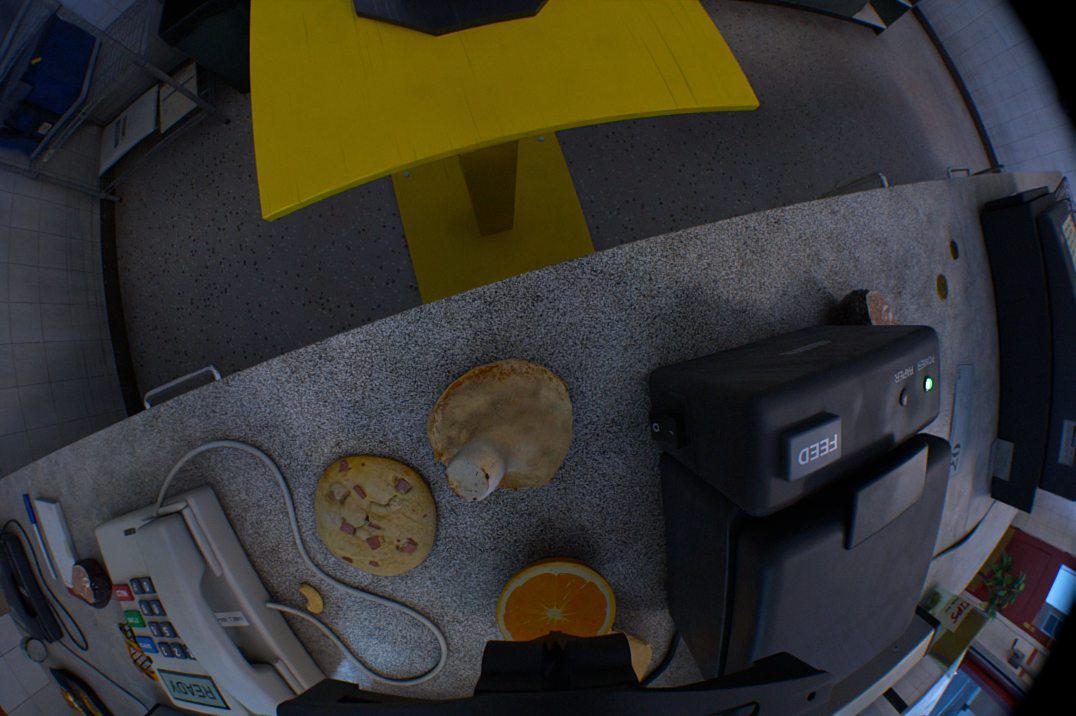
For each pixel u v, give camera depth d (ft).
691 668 0.801
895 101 2.963
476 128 0.846
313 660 0.903
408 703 0.236
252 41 0.882
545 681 0.422
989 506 0.607
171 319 4.267
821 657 0.337
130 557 0.820
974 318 0.615
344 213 3.964
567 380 0.789
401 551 0.812
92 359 3.661
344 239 3.981
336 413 0.839
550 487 0.806
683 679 0.805
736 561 0.436
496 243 3.801
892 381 0.345
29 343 2.664
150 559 0.682
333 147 0.880
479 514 0.824
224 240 4.123
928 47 2.410
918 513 0.309
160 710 1.003
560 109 0.824
